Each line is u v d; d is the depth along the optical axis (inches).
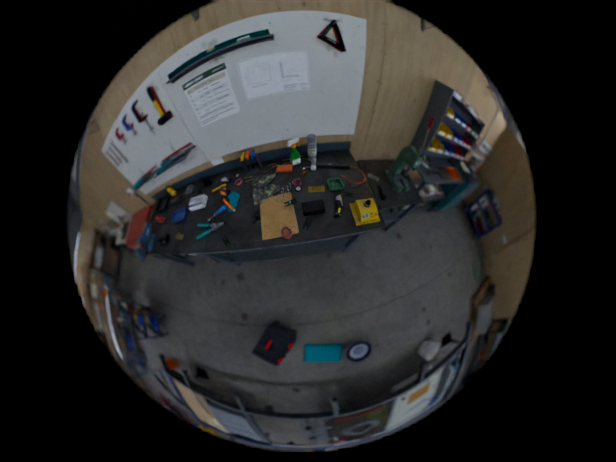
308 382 31.94
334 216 30.10
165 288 54.97
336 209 30.52
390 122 30.31
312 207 30.19
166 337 36.42
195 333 43.33
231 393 23.10
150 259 64.86
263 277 59.28
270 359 34.46
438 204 56.88
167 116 15.11
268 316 50.74
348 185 34.42
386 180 40.41
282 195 34.21
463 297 34.44
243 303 53.69
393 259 57.27
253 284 57.91
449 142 30.73
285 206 32.67
